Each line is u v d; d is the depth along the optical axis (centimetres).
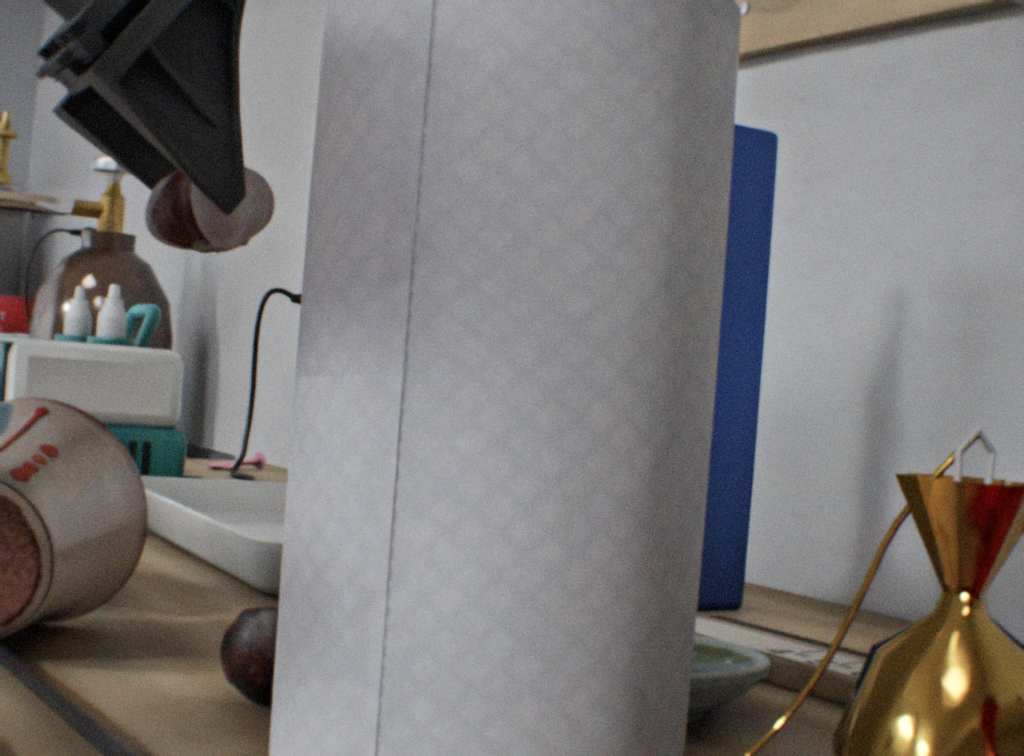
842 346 90.4
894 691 40.4
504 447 38.9
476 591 38.9
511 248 38.9
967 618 41.0
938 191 84.1
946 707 39.4
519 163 38.8
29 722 45.7
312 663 41.0
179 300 202.5
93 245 182.2
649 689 41.0
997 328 79.7
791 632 68.7
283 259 170.3
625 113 39.4
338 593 40.4
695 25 40.7
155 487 104.0
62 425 59.4
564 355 39.0
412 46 39.7
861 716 41.2
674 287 40.6
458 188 39.0
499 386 38.9
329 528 40.8
